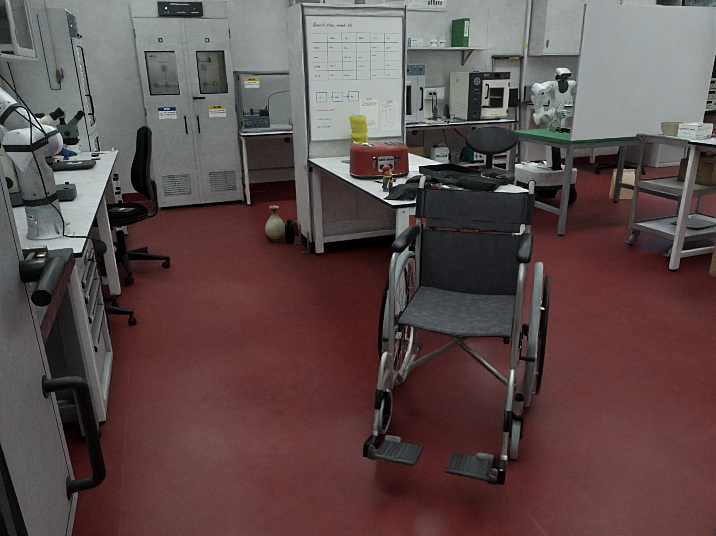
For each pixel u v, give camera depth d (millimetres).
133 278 3911
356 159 3266
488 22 6989
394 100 4184
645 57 4412
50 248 2090
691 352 2788
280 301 3482
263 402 2426
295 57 4032
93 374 2201
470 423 2261
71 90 4471
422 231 2373
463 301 2253
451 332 1998
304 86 3929
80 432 2243
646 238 4624
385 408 2191
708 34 4552
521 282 1840
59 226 2239
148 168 3802
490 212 2279
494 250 2316
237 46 6084
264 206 5919
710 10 4484
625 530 1729
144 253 4056
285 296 3558
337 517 1797
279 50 6245
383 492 1900
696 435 2166
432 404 2392
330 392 2493
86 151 4645
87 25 5552
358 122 3990
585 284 3675
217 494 1903
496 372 2256
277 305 3424
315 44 3861
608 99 4418
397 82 4148
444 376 2607
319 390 2510
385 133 4241
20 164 2103
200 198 5913
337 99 4034
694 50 4555
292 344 2934
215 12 5436
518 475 1969
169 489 1929
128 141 6009
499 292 2352
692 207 5596
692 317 3173
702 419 2262
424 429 2228
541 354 2096
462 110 6768
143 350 2896
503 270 2319
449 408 2362
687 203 3703
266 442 2165
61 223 2252
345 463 2043
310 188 4183
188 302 3489
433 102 7073
